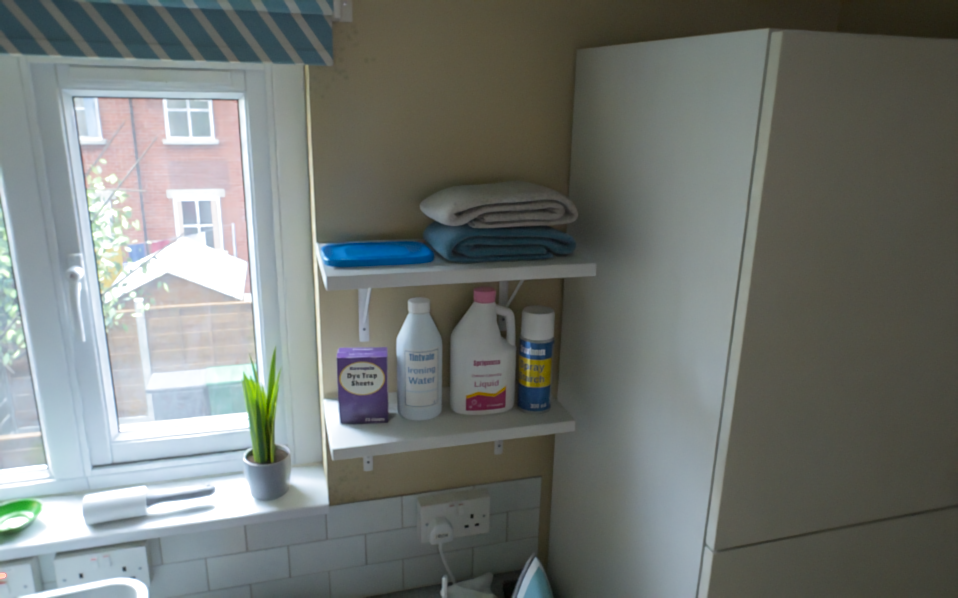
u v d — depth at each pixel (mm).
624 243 1131
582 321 1309
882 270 891
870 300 899
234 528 1332
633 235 1101
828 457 956
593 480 1303
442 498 1428
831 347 902
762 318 856
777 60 766
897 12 1280
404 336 1207
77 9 1023
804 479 955
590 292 1267
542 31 1246
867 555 1038
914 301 922
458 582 1411
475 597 1378
